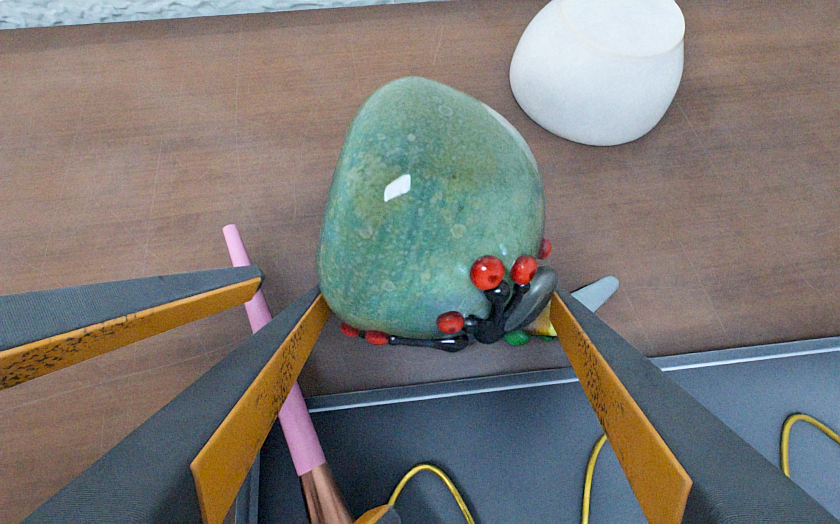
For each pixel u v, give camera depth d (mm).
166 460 77
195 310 109
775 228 230
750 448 81
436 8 292
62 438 171
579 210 229
